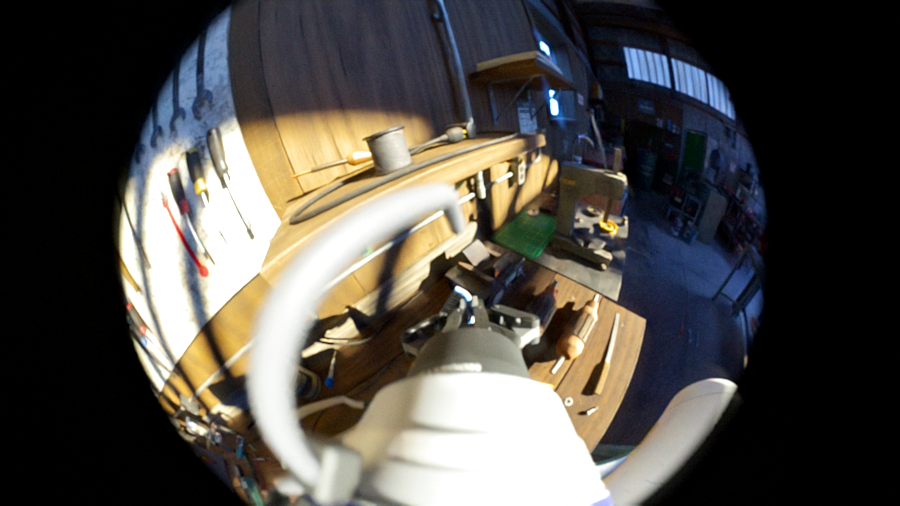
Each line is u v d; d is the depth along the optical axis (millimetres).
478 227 742
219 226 183
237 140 157
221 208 178
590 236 606
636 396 485
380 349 474
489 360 72
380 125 375
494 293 481
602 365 282
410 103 393
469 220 728
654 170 2122
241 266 241
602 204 1082
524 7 365
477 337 92
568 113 1306
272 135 221
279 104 198
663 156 1862
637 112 1887
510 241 792
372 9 169
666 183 1905
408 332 158
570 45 842
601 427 164
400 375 403
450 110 477
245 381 261
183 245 108
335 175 358
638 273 1215
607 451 178
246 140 182
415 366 84
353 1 123
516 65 319
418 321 535
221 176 158
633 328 308
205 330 166
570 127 1235
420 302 592
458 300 255
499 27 395
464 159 208
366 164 397
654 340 693
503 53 481
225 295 214
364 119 343
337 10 124
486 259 568
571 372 306
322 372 416
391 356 452
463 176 218
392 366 427
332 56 210
